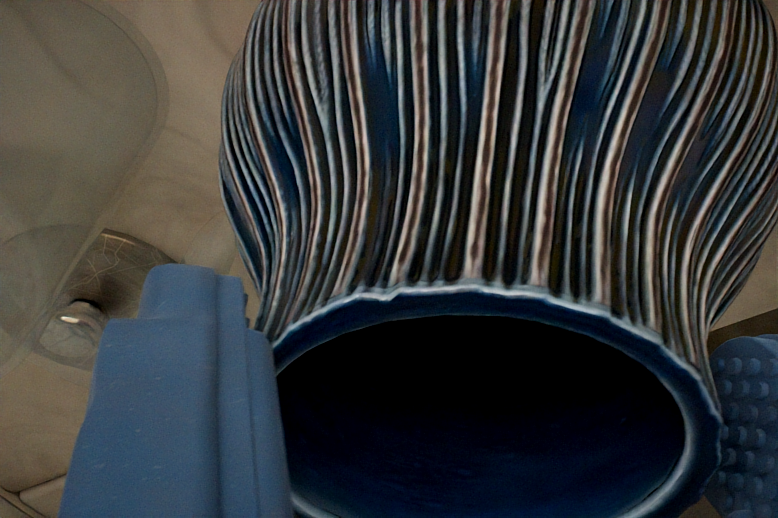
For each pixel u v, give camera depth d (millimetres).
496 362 219
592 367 201
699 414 131
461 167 150
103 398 99
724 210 170
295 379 164
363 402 179
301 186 165
